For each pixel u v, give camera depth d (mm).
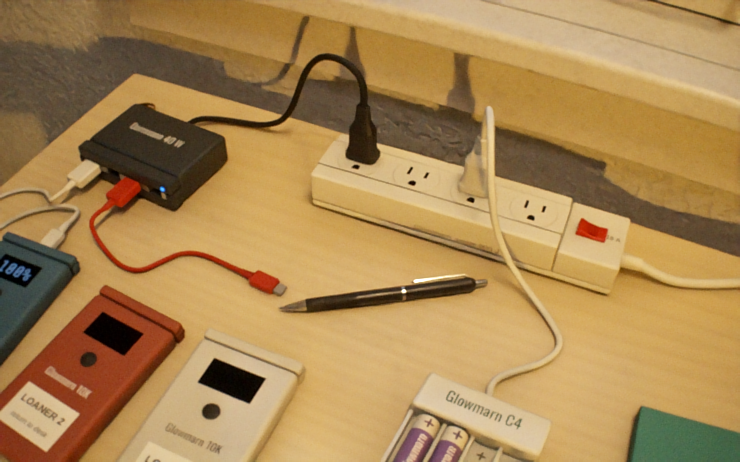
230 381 431
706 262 526
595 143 548
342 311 490
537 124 560
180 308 489
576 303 497
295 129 630
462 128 613
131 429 422
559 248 494
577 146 574
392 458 401
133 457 392
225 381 430
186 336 473
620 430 426
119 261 514
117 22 708
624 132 530
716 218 557
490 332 479
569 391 447
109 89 782
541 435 396
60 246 528
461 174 541
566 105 538
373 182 533
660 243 540
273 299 497
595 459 412
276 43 620
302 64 623
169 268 515
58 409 411
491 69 546
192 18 642
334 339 474
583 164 582
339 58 502
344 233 542
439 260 525
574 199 609
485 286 508
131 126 586
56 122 870
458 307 494
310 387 447
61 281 491
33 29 773
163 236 537
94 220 526
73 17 731
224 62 681
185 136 577
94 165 565
